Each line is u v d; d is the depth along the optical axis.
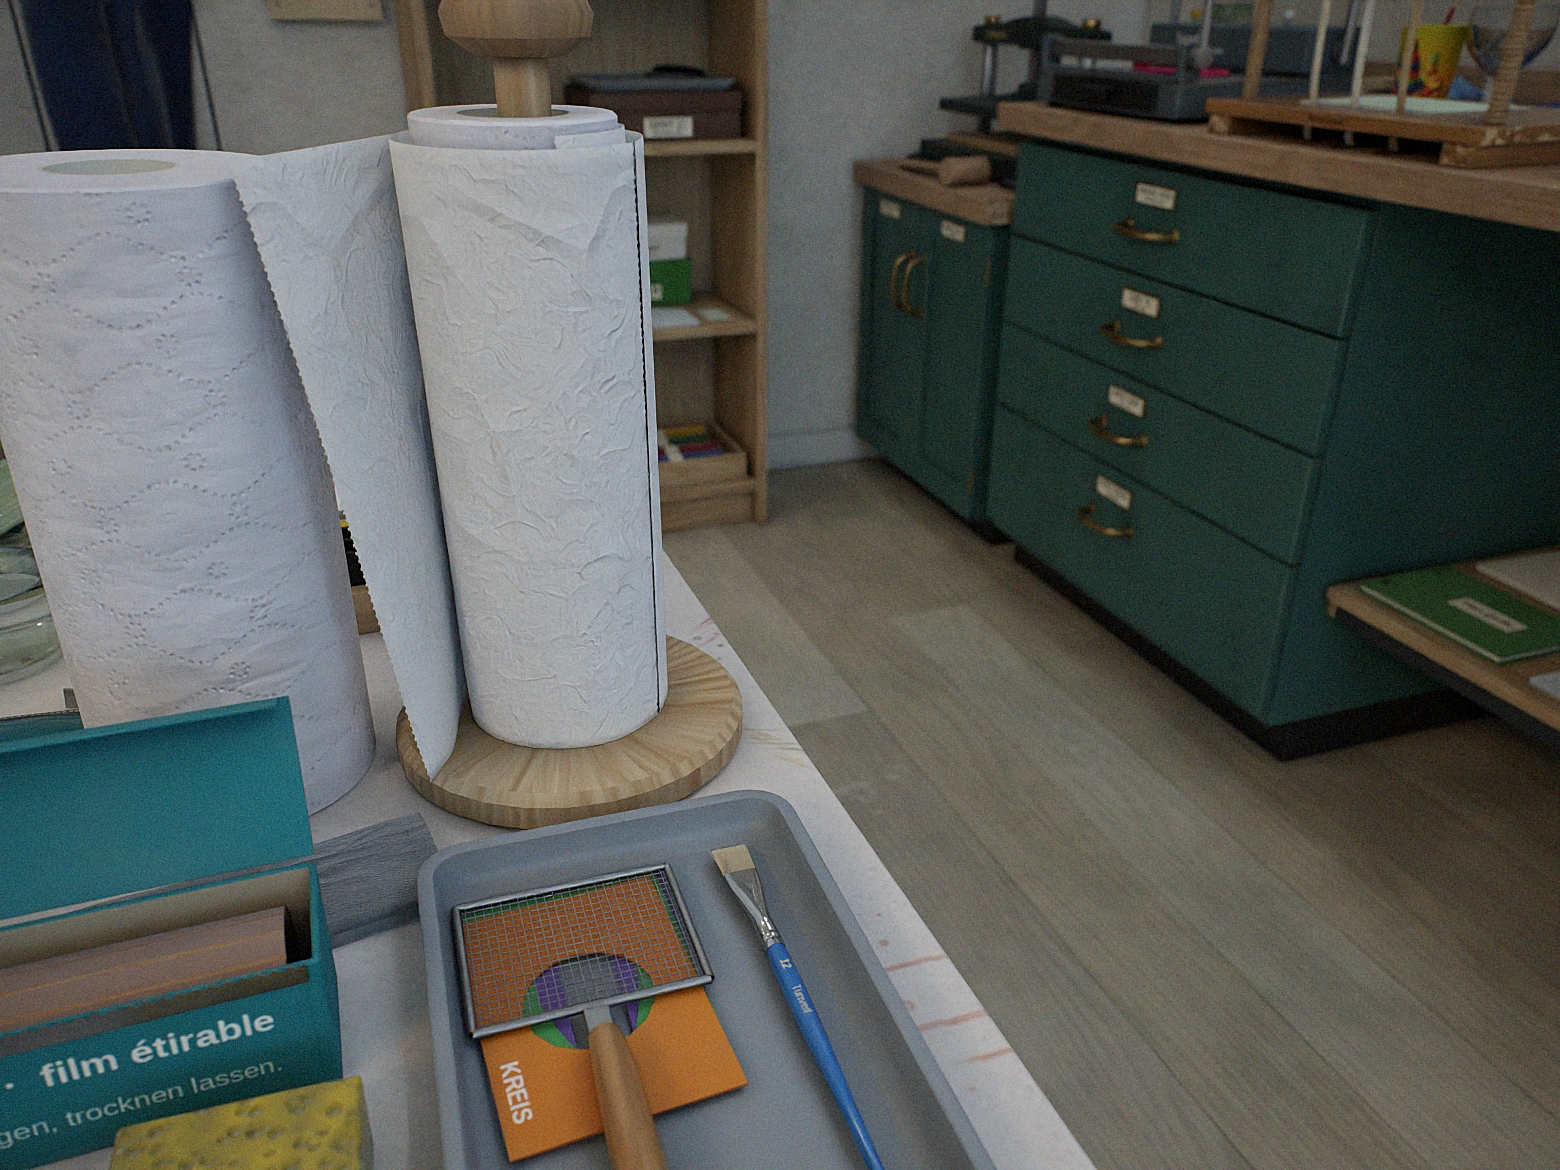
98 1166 0.349
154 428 0.407
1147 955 1.481
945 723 1.944
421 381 0.481
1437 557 1.766
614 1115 0.340
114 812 0.373
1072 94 1.991
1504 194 1.271
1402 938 1.515
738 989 0.403
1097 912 1.549
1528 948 1.503
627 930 0.423
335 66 2.309
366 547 0.447
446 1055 0.359
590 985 0.404
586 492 0.459
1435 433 1.662
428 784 0.493
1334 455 1.615
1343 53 1.807
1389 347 1.570
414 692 0.474
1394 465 1.660
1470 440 1.690
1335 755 1.872
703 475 2.586
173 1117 0.329
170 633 0.437
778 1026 0.389
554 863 0.453
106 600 0.432
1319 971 1.462
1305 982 1.446
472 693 0.513
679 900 0.432
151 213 0.383
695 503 2.618
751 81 2.298
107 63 2.077
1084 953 1.483
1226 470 1.763
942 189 2.357
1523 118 1.399
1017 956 1.477
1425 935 1.520
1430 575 1.709
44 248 0.378
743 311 2.537
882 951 0.425
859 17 2.605
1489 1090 1.311
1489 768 1.847
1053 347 2.132
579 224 0.419
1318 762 1.855
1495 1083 1.320
